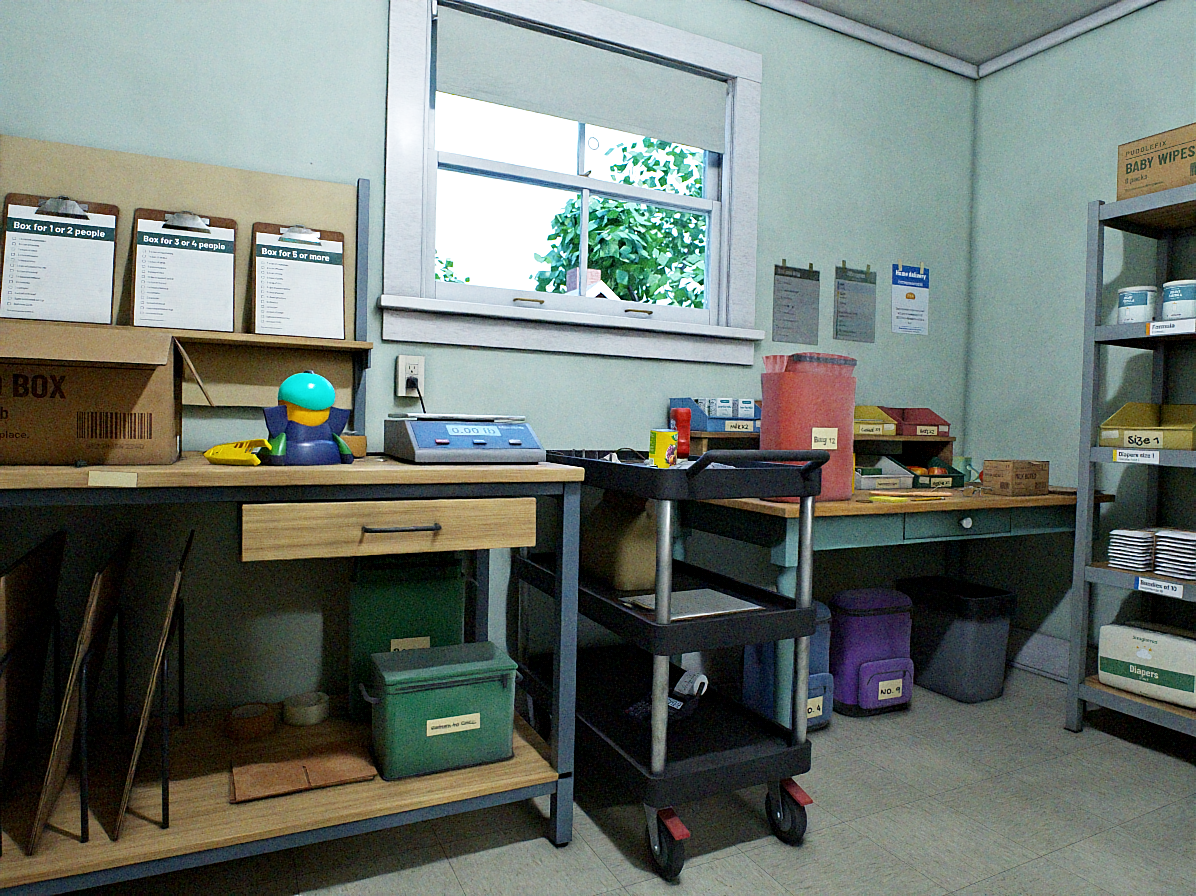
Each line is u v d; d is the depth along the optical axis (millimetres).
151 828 1373
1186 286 2146
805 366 2055
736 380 2707
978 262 3210
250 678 2023
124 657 1888
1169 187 2169
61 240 1736
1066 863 1633
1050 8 2729
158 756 1665
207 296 1853
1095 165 2763
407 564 1924
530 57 2309
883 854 1663
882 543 2171
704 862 1621
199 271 1858
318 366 2033
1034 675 2914
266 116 1988
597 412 2462
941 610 2672
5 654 1336
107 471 1236
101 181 1793
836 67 2865
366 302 2070
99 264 1761
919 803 1895
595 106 2414
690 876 1569
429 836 1695
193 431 1940
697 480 1534
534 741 1810
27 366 1285
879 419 2772
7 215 1698
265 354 1973
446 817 1779
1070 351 2848
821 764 2109
